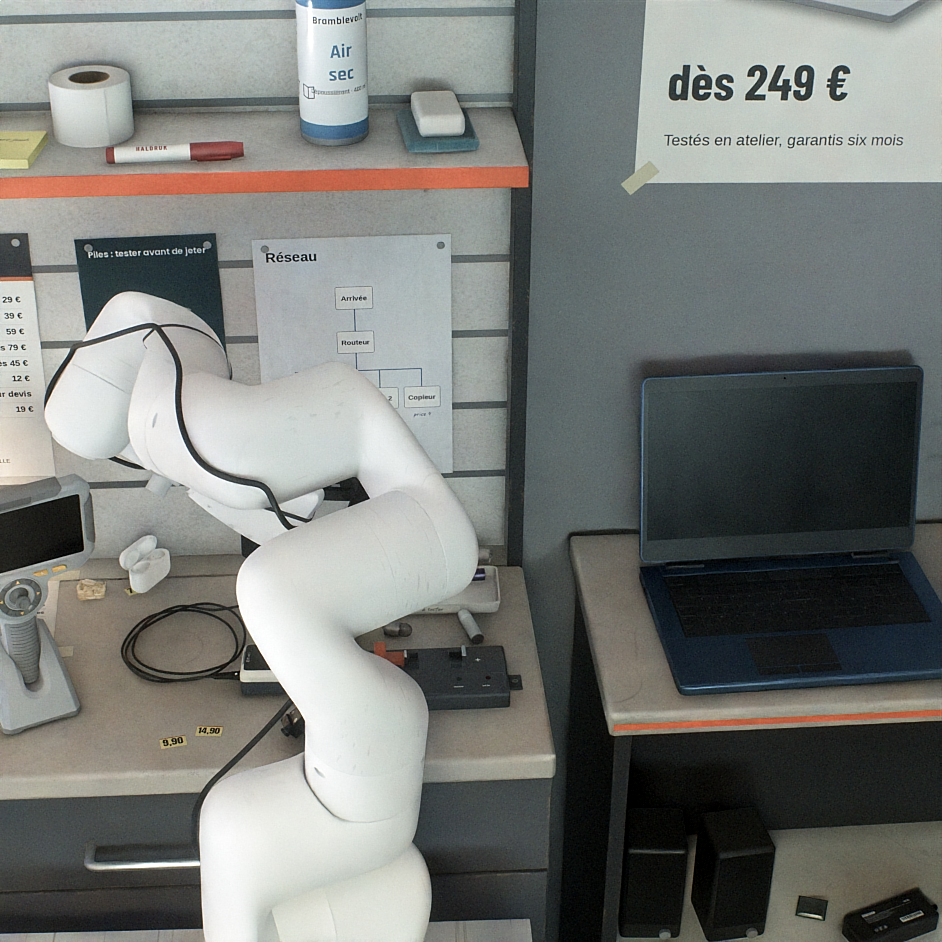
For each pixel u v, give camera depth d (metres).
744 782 2.292
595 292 1.935
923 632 1.888
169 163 1.635
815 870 2.273
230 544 2.032
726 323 1.968
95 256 1.833
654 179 1.869
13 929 1.810
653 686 1.829
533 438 2.025
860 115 1.849
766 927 2.184
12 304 1.853
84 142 1.668
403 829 1.238
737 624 1.899
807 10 1.784
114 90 1.655
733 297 1.951
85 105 1.649
